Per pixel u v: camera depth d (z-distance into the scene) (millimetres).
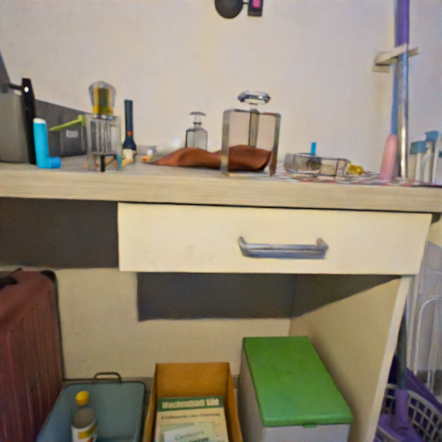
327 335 799
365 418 621
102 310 1033
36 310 781
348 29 884
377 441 704
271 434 623
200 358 1118
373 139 973
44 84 846
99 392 903
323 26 876
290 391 685
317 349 857
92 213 948
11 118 455
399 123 810
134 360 1094
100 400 909
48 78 843
